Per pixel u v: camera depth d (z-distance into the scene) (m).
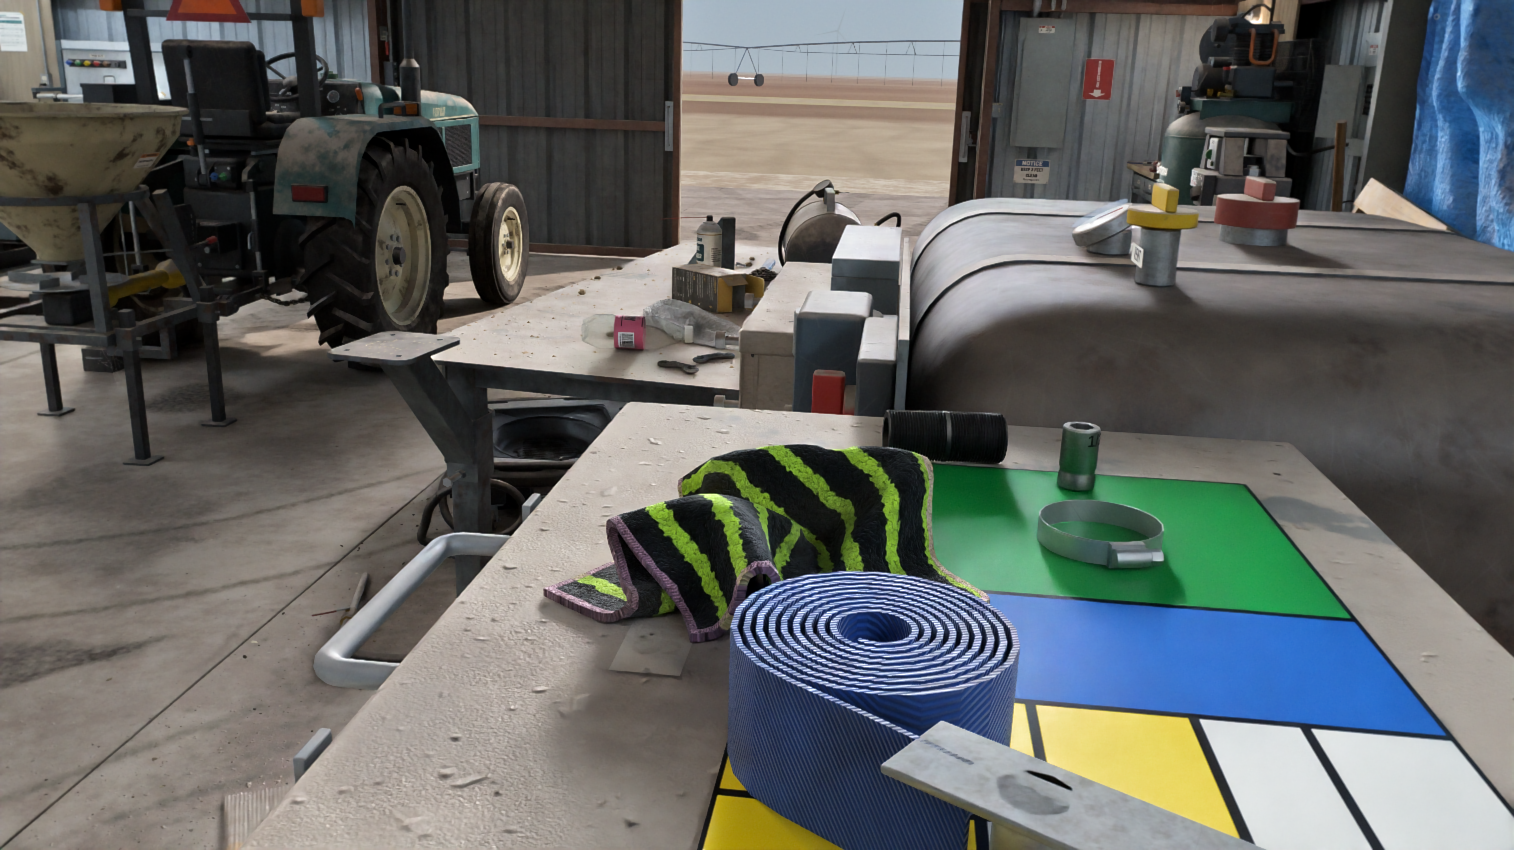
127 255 5.901
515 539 0.642
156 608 3.268
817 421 0.877
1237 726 0.472
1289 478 0.782
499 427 4.294
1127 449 0.833
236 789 2.473
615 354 2.433
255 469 4.391
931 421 0.776
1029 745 0.454
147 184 5.613
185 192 5.448
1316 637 0.551
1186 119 6.586
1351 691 0.502
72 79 9.240
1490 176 4.388
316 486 4.236
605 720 0.467
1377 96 5.668
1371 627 0.569
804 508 0.626
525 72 9.190
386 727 0.457
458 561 2.572
